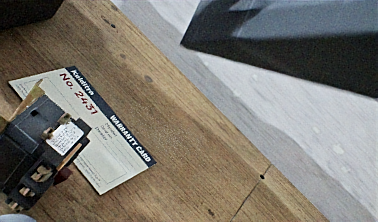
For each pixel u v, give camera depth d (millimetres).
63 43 754
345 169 855
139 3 901
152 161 703
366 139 829
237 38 70
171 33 896
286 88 852
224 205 739
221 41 75
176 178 715
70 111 670
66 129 541
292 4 60
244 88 877
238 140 866
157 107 791
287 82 849
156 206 659
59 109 553
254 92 873
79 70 737
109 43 822
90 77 741
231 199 757
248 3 73
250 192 796
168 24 893
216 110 884
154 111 780
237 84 879
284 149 882
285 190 855
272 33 61
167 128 773
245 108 886
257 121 885
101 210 603
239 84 878
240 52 75
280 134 877
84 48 775
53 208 565
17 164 516
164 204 669
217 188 754
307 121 855
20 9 676
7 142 508
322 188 878
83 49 773
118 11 897
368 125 822
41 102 543
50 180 519
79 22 809
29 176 507
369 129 823
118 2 915
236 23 73
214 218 709
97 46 798
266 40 62
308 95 842
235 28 73
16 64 670
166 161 725
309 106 847
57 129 533
